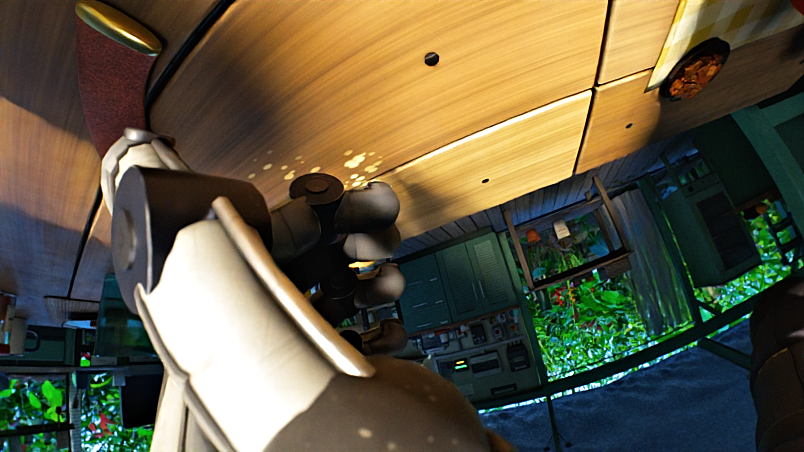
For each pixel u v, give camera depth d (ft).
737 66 0.382
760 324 0.399
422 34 0.301
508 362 8.784
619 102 0.493
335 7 0.242
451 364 9.481
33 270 0.447
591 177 7.318
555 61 0.373
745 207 2.754
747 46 0.319
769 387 0.239
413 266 9.768
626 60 0.376
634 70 0.401
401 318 5.052
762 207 2.633
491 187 0.774
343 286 0.288
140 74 0.196
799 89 1.817
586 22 0.302
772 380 0.239
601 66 0.395
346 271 0.304
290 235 0.181
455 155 0.583
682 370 5.711
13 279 0.436
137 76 0.195
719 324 5.892
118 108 0.213
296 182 0.210
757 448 0.201
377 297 0.297
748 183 2.607
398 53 0.322
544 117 0.512
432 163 0.593
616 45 0.343
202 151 0.369
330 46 0.287
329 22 0.257
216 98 0.296
